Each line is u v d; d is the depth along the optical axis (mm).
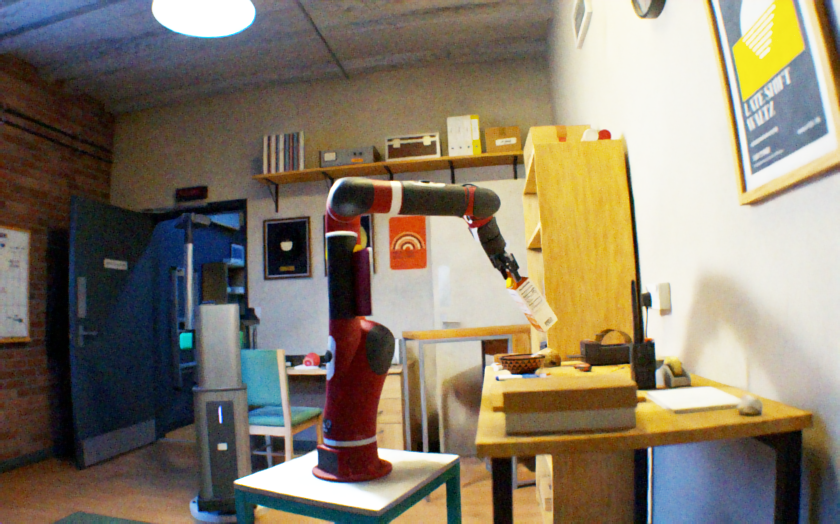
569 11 2955
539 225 2126
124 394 4097
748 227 1062
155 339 4703
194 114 4739
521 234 4029
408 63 4335
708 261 1304
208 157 4668
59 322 3857
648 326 1899
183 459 3938
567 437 846
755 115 960
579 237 2026
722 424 803
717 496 1225
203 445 2640
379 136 4439
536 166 2077
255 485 1208
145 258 4565
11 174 3571
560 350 1995
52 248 3984
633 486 1898
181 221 2979
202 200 4635
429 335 3091
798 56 773
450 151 4044
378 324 1413
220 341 2751
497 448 855
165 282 5120
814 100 745
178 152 4725
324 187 4468
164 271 5115
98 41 3584
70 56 3732
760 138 951
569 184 2051
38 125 3860
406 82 4452
